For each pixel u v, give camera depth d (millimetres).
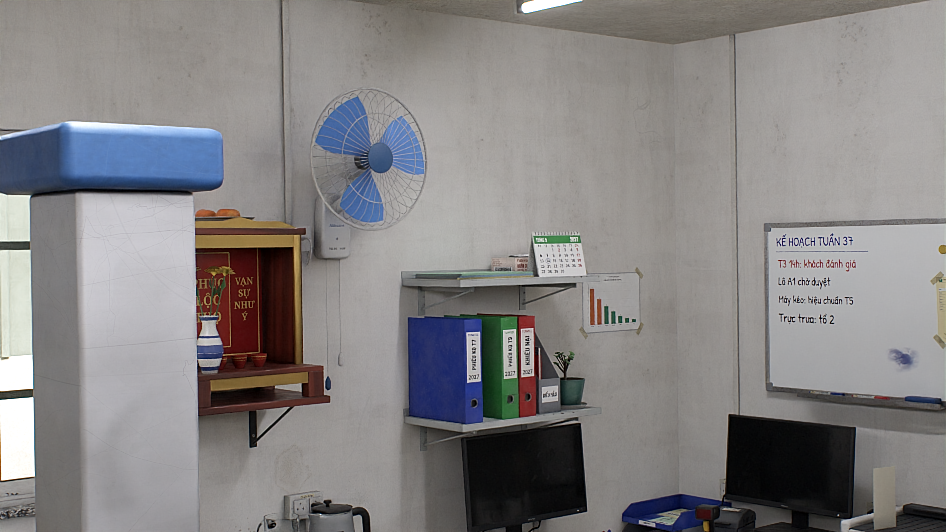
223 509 3746
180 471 830
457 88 4306
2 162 839
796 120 4567
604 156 4753
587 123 4696
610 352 4773
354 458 4040
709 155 4870
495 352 4053
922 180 4197
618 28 4611
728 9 4273
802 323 4531
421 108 4209
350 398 4030
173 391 827
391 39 4132
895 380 4256
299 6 3911
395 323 4142
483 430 4379
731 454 4526
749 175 4729
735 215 4767
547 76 4569
